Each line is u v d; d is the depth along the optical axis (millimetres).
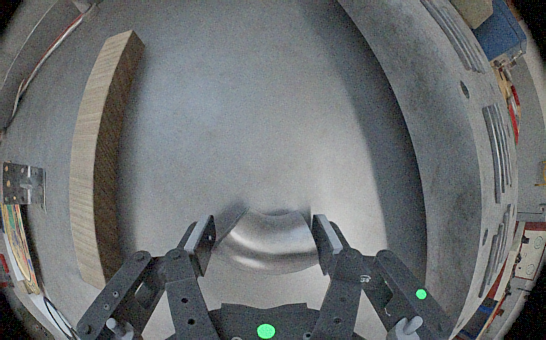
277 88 138
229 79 136
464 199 66
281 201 130
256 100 136
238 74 137
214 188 128
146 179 125
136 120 129
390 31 88
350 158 136
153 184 125
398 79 103
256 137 133
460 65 60
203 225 99
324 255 89
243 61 139
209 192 127
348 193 133
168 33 139
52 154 117
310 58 143
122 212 121
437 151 86
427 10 65
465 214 65
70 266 105
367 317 122
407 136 142
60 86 125
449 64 58
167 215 124
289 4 150
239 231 91
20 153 106
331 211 131
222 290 120
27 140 111
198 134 131
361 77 144
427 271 99
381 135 140
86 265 84
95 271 85
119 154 125
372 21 98
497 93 68
